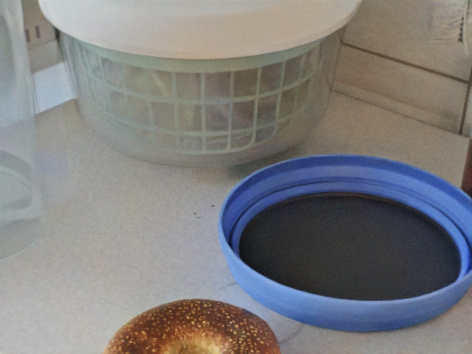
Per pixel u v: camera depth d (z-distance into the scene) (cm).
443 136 78.2
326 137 78.0
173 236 65.8
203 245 64.8
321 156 69.2
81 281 61.4
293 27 63.9
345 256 62.9
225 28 62.6
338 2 67.5
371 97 83.6
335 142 77.3
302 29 64.1
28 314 58.6
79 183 71.7
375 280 60.9
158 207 68.9
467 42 68.5
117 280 61.5
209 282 61.3
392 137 78.1
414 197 68.0
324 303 55.2
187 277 61.8
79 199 69.8
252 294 59.2
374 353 55.7
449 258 63.3
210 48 62.0
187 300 55.6
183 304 55.1
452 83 77.2
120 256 63.7
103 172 73.1
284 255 63.2
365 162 69.5
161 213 68.2
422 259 63.0
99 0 65.1
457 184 71.8
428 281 61.0
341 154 69.3
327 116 81.2
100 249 64.4
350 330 56.8
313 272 61.5
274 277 61.3
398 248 63.9
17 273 62.2
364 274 61.4
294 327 57.6
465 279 56.8
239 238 64.4
